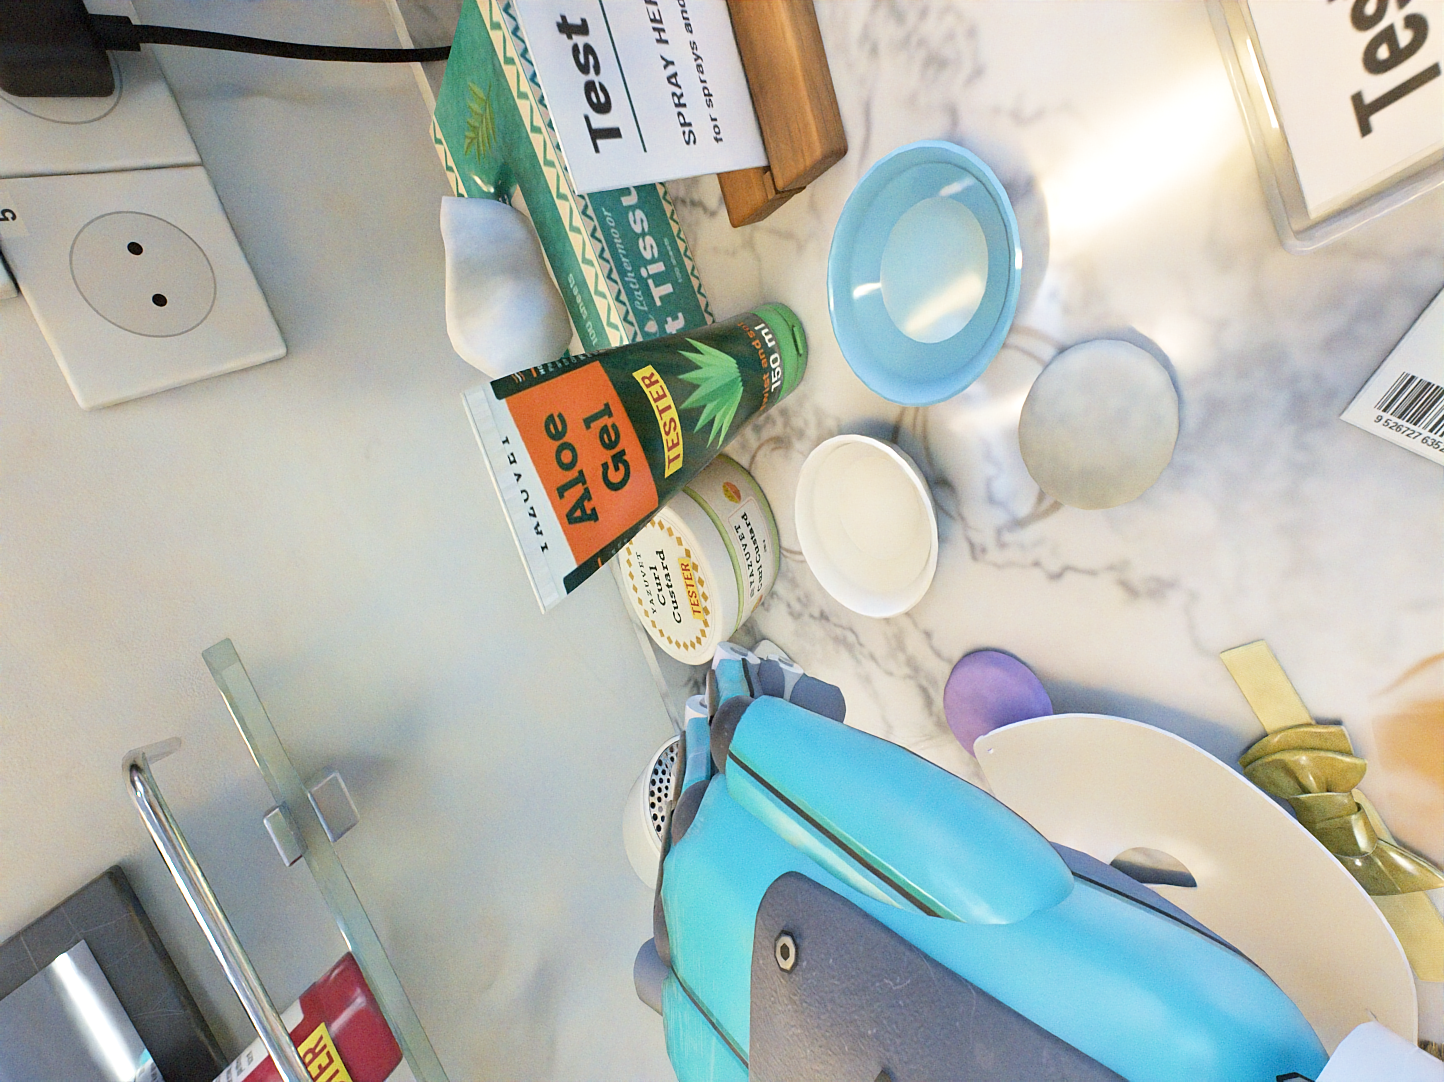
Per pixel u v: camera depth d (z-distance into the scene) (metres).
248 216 0.302
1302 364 0.185
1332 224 0.171
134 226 0.263
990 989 0.050
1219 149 0.182
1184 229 0.194
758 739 0.072
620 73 0.200
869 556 0.322
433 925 0.309
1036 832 0.058
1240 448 0.203
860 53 0.243
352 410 0.321
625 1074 0.369
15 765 0.222
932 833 0.058
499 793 0.343
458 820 0.326
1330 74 0.156
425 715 0.323
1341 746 0.207
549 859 0.358
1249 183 0.180
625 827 0.337
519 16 0.174
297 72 0.329
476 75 0.307
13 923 0.216
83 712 0.236
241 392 0.288
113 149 0.262
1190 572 0.226
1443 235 0.159
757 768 0.071
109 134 0.262
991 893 0.054
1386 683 0.198
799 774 0.067
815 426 0.323
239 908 0.259
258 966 0.260
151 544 0.258
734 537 0.339
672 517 0.329
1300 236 0.177
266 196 0.309
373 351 0.334
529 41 0.175
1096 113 0.199
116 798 0.239
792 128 0.244
